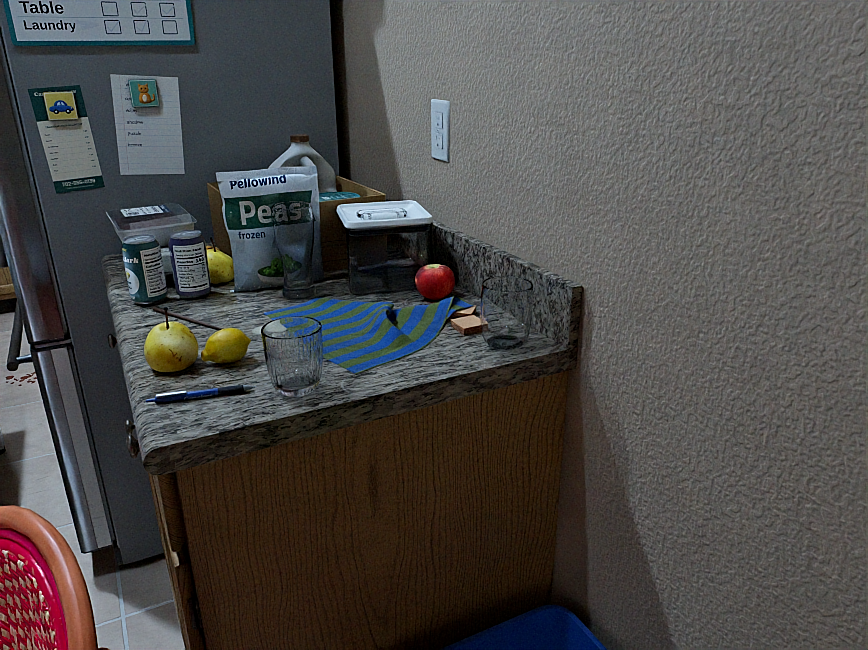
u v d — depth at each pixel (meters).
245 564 0.935
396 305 1.242
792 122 0.684
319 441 0.923
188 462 0.828
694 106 0.788
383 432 0.967
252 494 0.903
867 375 0.662
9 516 0.792
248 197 1.258
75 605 0.692
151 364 0.974
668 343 0.892
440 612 1.148
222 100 1.598
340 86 1.777
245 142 1.653
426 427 1.000
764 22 0.692
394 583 1.076
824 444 0.717
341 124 1.821
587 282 1.018
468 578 1.152
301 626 1.018
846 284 0.665
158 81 1.523
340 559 1.009
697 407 0.867
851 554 0.712
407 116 1.458
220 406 0.895
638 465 0.989
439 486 1.051
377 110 1.593
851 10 0.615
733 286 0.784
